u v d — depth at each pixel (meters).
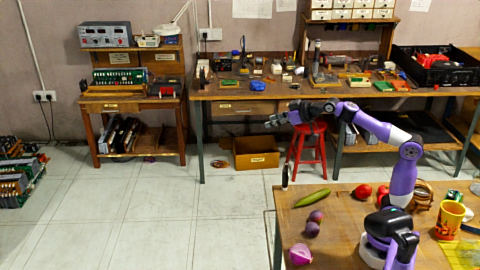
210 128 3.522
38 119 3.395
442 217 1.317
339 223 1.421
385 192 1.519
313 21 2.797
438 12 3.081
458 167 2.992
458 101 3.499
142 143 3.221
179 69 3.195
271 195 2.844
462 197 1.550
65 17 2.966
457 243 1.335
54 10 2.937
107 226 2.558
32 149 3.316
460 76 2.622
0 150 3.009
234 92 2.577
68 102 3.326
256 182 2.980
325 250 1.308
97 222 2.591
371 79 2.783
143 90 2.860
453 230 1.318
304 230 1.390
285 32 3.105
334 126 3.189
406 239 0.733
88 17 2.974
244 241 2.445
